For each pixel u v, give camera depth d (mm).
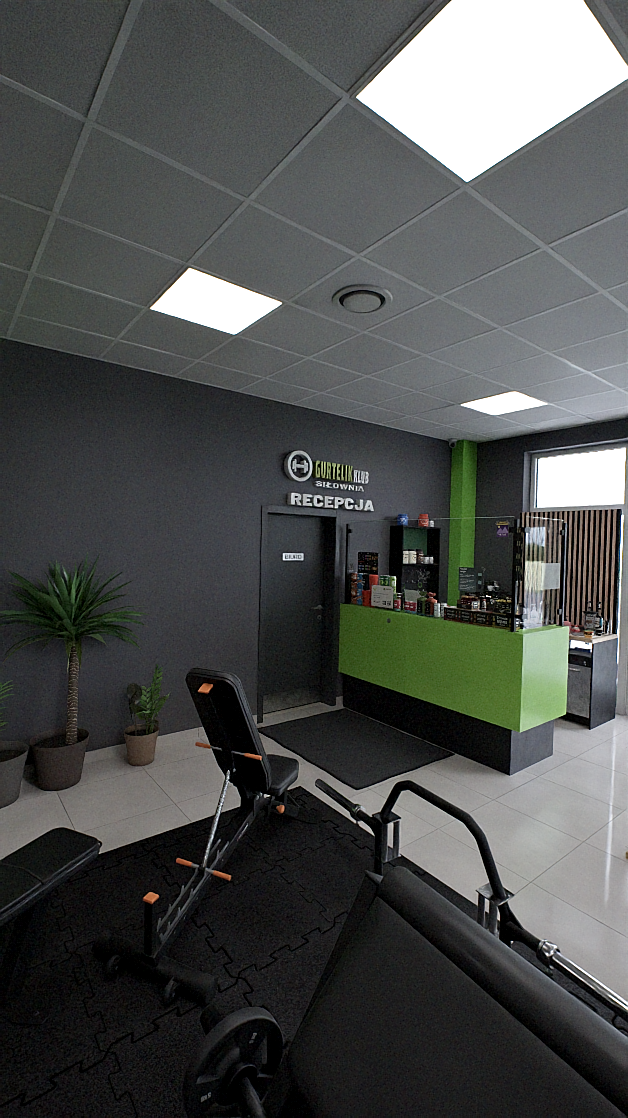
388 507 5765
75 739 3515
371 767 3858
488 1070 788
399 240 2223
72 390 3688
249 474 4629
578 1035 756
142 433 4014
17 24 1308
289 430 4889
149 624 4095
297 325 3125
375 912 1081
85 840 2084
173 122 1616
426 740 4420
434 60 1381
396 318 2994
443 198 1942
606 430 5232
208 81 1467
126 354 3682
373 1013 939
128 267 2497
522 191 1893
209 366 3898
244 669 4657
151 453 4063
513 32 1297
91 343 3487
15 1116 1457
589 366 3689
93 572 3802
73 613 3400
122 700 3978
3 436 3429
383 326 3109
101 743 3888
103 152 1749
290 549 5130
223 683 2221
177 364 3869
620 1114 681
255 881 2530
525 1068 766
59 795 3325
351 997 982
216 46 1360
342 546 5352
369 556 5059
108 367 3839
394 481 5814
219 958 2051
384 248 2287
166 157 1764
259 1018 1113
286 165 1790
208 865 2297
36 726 3606
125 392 3923
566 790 3566
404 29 1302
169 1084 1561
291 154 1738
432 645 4362
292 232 2185
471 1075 795
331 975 1041
